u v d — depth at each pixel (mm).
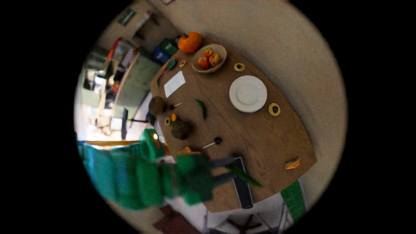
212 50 447
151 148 554
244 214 810
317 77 122
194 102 526
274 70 333
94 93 835
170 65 684
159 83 715
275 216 556
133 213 562
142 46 1294
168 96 630
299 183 599
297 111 333
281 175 287
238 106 400
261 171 335
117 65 1074
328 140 134
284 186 261
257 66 452
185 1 264
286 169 282
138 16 582
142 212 770
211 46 464
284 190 682
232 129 423
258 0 80
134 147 463
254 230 572
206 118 483
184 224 979
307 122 277
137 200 50
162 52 1505
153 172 85
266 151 345
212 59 428
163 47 1409
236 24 274
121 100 1535
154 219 815
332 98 86
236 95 415
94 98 896
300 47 119
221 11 241
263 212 695
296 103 312
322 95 130
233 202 349
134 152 444
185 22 698
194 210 1153
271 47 238
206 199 103
